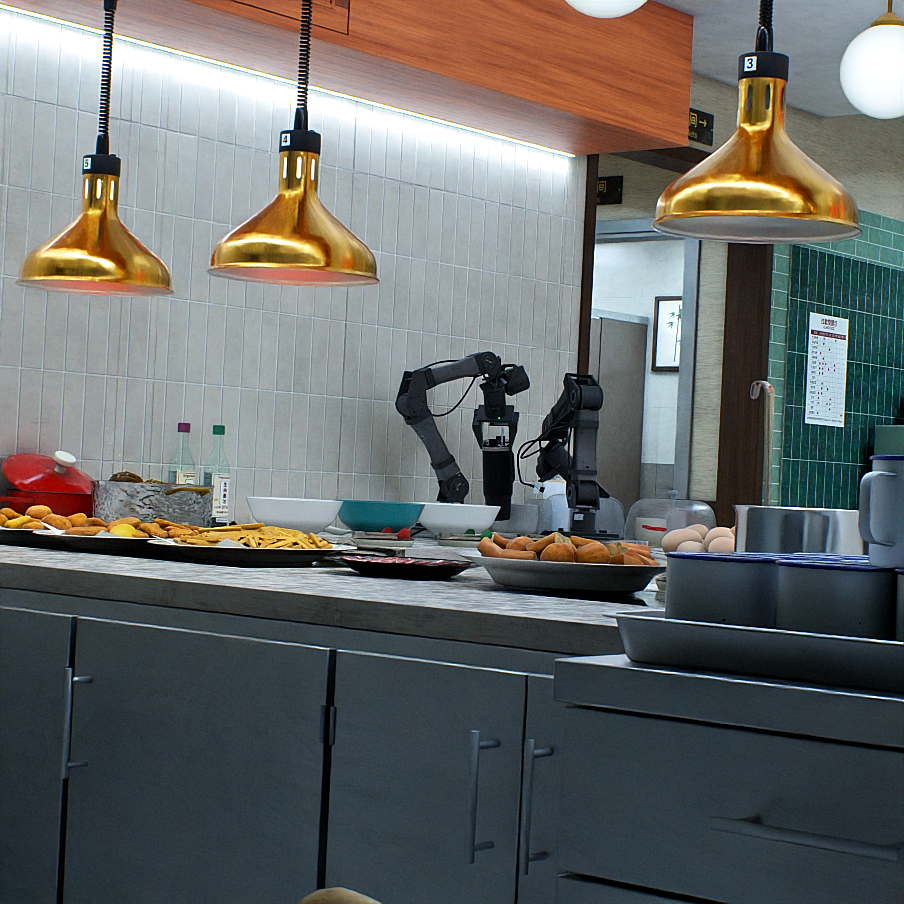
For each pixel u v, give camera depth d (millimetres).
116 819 2887
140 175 4975
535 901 2396
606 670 1836
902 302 8096
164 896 2815
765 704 1727
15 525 3756
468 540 4831
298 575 3142
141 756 2859
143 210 4988
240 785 2727
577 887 1865
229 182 5210
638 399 10721
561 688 1868
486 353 5548
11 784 3045
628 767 1834
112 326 4919
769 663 1776
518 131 5937
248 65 5159
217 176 5176
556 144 6132
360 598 2638
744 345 7310
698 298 7488
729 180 2781
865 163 7842
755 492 7258
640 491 10753
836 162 7665
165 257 5046
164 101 5029
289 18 4728
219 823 2750
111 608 2946
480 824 2456
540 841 2396
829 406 7654
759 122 2871
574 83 5604
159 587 2881
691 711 1775
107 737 2908
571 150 6228
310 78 5290
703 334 7467
